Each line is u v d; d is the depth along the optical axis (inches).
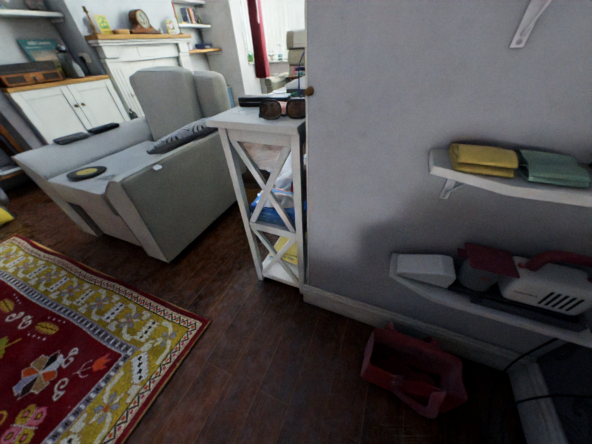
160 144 46.95
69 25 82.67
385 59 15.85
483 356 31.86
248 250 53.49
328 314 40.19
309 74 18.32
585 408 22.04
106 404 31.03
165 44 109.40
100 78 88.39
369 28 15.15
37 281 48.47
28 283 48.15
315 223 28.96
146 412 30.35
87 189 40.86
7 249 56.98
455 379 27.42
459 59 14.42
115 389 32.37
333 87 18.25
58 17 81.42
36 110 75.10
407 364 33.54
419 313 32.38
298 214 30.03
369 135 19.53
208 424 29.19
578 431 22.15
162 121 56.33
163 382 32.80
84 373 34.15
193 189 49.30
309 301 41.51
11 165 78.79
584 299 17.14
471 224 21.03
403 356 33.49
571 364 24.38
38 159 46.08
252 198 60.99
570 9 11.65
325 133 20.93
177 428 29.01
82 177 43.03
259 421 29.21
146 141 60.35
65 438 28.44
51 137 79.70
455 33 13.77
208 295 44.32
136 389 32.26
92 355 36.14
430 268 22.17
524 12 12.28
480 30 13.30
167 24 108.31
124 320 40.61
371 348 29.74
